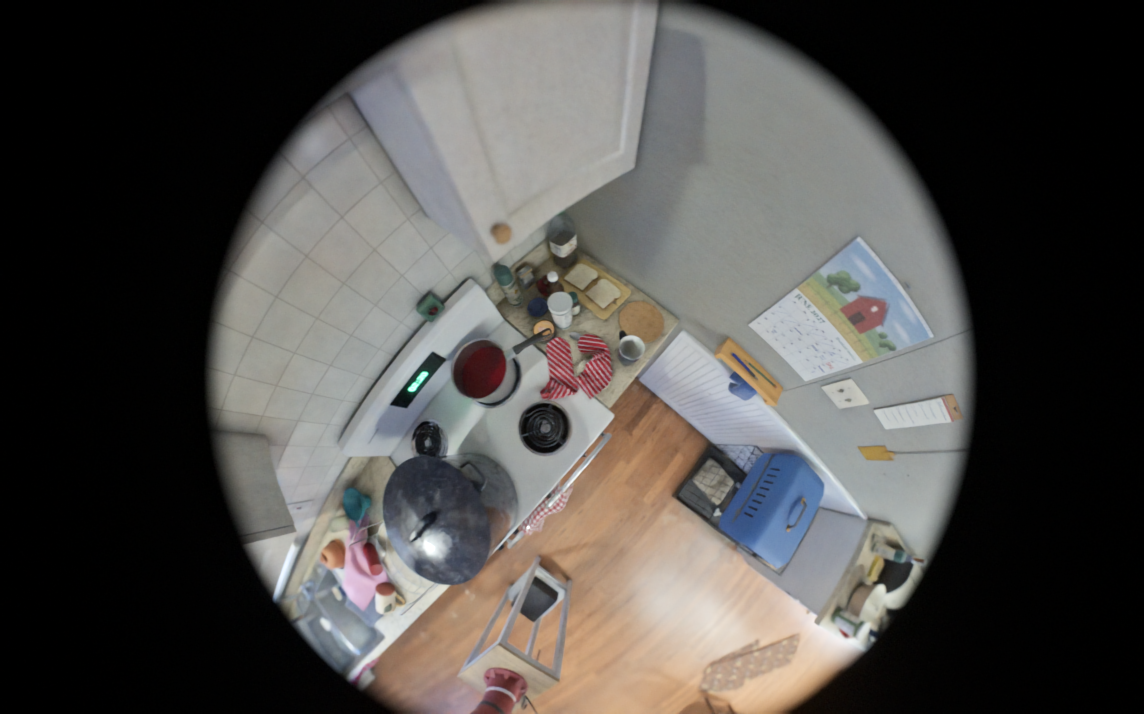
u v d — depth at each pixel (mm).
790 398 681
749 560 1202
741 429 1132
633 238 682
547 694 1014
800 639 1050
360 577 523
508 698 413
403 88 93
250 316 177
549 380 784
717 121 255
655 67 219
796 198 272
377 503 657
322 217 221
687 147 337
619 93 249
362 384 532
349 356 448
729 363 703
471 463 499
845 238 249
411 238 419
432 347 629
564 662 1135
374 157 229
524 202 328
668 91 252
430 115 127
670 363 1185
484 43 93
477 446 736
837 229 251
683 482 1533
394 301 489
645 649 1171
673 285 735
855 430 498
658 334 823
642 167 445
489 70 123
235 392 182
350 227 281
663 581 1345
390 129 164
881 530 567
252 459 212
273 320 226
